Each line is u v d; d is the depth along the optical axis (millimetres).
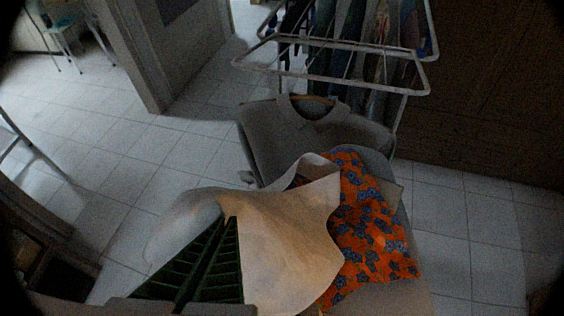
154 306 90
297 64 2284
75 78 2352
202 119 1888
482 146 1274
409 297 347
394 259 362
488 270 1151
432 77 1093
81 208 1451
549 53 834
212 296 108
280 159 883
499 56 923
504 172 1355
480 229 1285
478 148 1292
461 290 1108
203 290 106
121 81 2255
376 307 342
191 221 189
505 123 1131
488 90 1043
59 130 1892
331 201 407
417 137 1366
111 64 2459
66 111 2037
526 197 1379
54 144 1798
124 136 1813
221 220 183
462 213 1350
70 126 1914
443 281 1141
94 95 2150
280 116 716
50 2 2001
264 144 818
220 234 168
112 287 1170
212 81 2176
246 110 741
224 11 2466
